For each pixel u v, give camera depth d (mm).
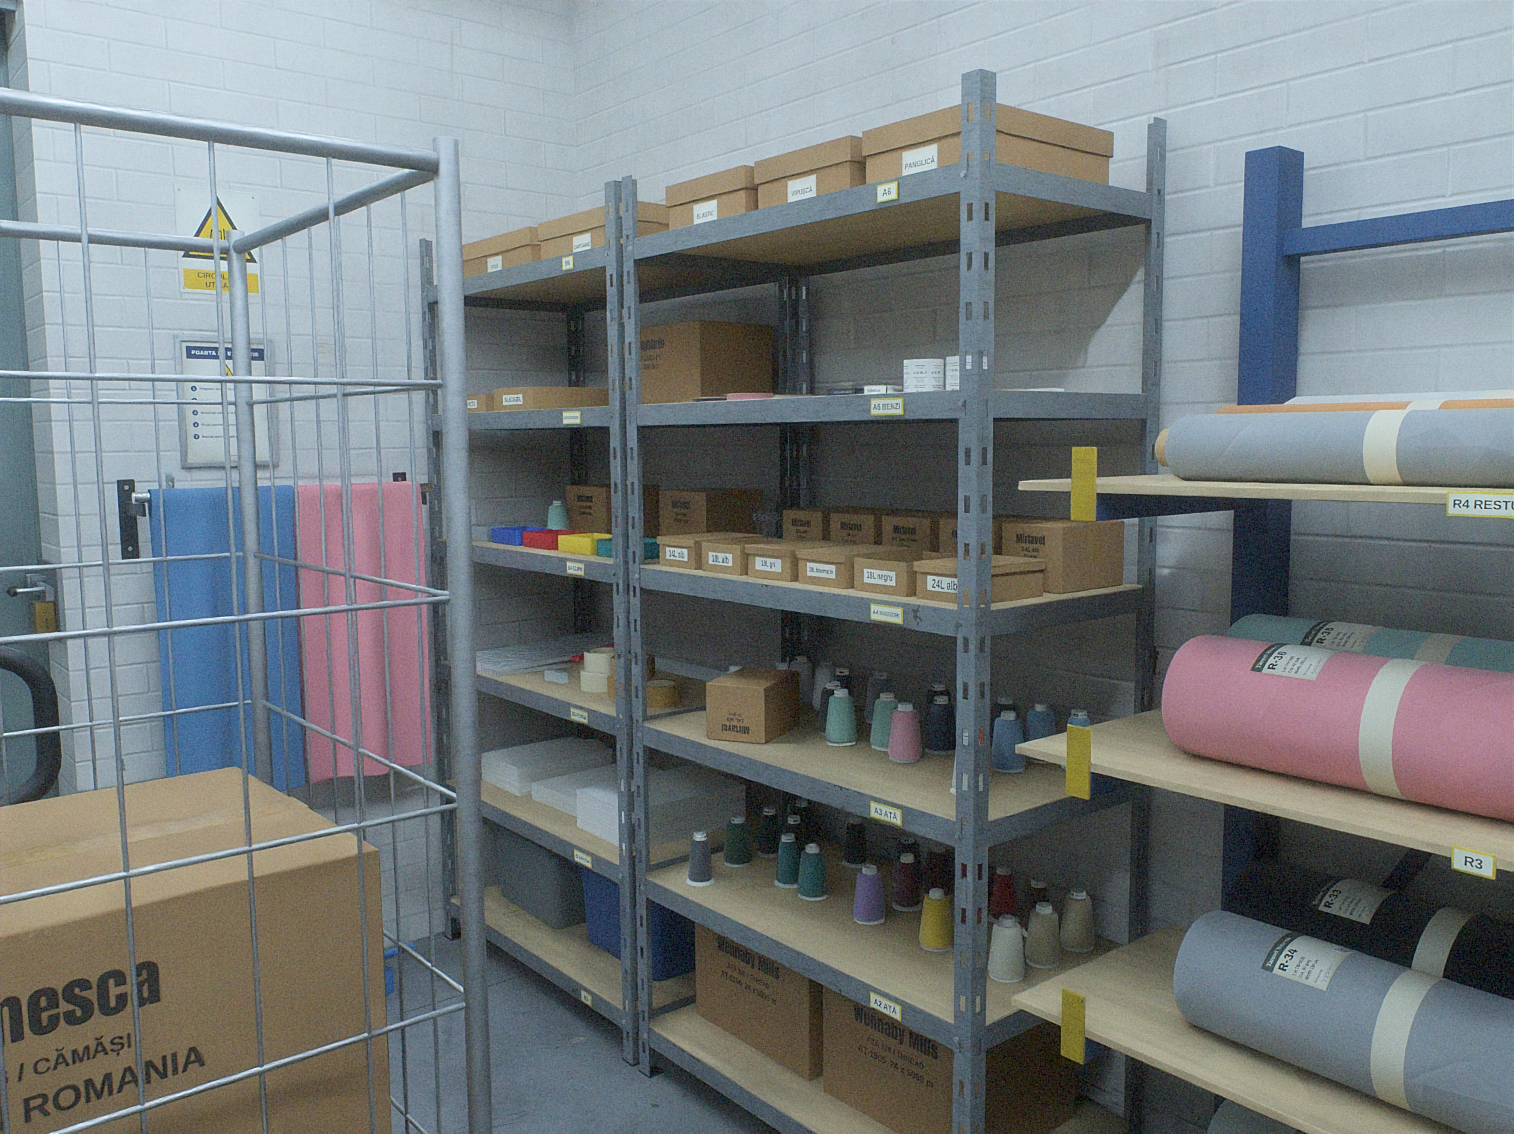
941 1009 2118
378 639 3253
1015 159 2033
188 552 2949
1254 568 2035
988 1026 2065
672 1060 2738
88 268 880
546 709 3059
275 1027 1104
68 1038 994
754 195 2450
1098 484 1728
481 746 3692
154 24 2983
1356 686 1566
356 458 3383
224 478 3168
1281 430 1634
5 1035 964
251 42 3127
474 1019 1116
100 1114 1014
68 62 2875
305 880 1112
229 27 3091
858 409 2130
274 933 1097
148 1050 1035
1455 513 1367
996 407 1956
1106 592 2188
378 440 1199
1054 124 2082
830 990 2476
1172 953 2074
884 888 2689
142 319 3017
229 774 1418
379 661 3256
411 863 3578
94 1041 1007
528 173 3645
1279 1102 1608
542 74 3649
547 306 3673
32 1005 974
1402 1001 1556
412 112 3407
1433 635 1716
